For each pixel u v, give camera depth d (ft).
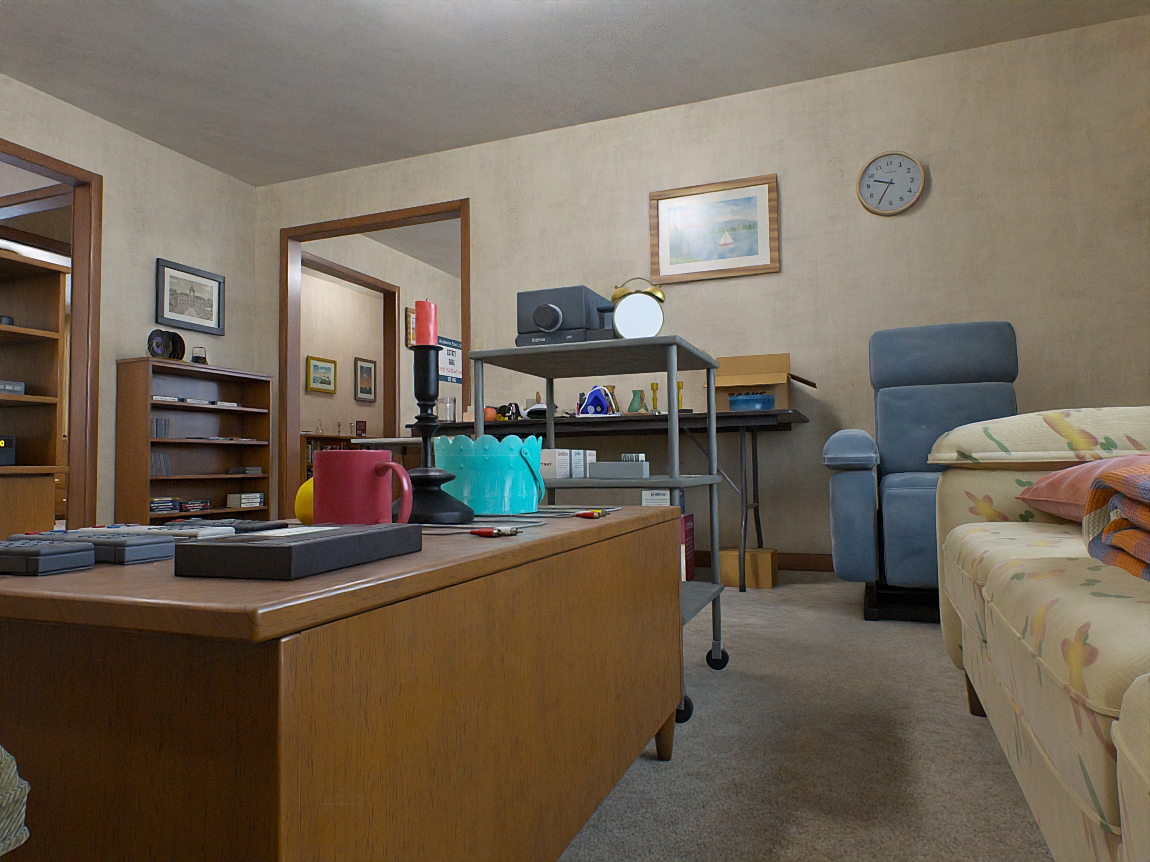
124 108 12.893
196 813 1.510
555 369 6.363
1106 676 1.640
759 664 6.449
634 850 3.367
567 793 2.767
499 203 14.293
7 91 11.781
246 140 14.212
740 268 12.429
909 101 11.689
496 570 2.299
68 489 12.860
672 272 12.903
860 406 11.753
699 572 11.928
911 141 11.652
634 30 10.798
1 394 7.037
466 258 14.457
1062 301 10.810
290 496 15.975
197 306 14.929
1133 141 10.579
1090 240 10.717
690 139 12.962
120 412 13.211
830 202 12.057
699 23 10.649
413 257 22.267
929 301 11.456
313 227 15.873
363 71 11.805
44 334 7.425
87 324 12.870
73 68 11.595
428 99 12.732
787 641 7.245
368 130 13.866
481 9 10.250
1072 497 4.052
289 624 1.474
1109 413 4.678
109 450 13.167
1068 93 10.899
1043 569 2.617
